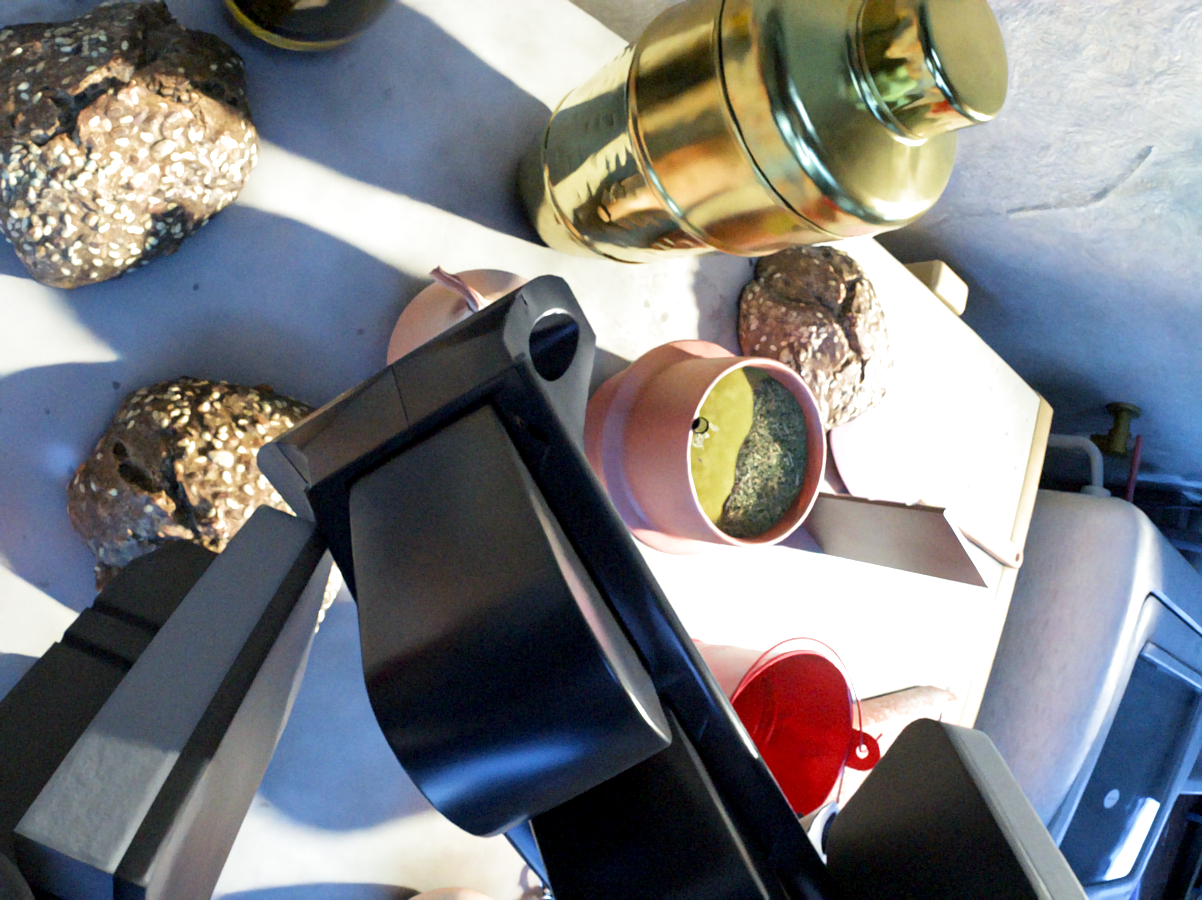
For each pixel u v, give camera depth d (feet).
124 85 0.737
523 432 0.186
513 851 1.216
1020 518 2.023
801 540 1.527
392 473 0.182
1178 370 2.297
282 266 0.983
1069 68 1.341
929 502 1.705
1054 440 2.588
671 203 0.812
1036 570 2.251
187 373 0.925
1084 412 2.985
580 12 1.200
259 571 0.166
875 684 1.698
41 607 0.835
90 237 0.765
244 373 0.965
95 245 0.772
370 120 1.031
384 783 1.092
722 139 0.691
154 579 0.165
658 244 0.927
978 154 1.746
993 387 1.909
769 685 1.325
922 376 1.726
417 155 1.072
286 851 1.014
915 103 0.608
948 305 1.822
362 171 1.032
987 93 0.605
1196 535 3.222
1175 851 13.628
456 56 1.092
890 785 0.232
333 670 1.046
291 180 0.980
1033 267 2.127
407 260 1.076
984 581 1.226
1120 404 2.740
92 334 0.858
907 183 0.693
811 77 0.620
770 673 1.309
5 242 0.791
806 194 0.679
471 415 0.186
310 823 1.033
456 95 1.097
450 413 0.190
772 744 1.302
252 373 0.971
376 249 1.051
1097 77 1.325
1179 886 14.345
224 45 0.881
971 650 1.929
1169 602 2.188
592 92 0.880
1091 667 1.990
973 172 1.824
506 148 1.146
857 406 1.417
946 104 0.590
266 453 0.218
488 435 0.176
